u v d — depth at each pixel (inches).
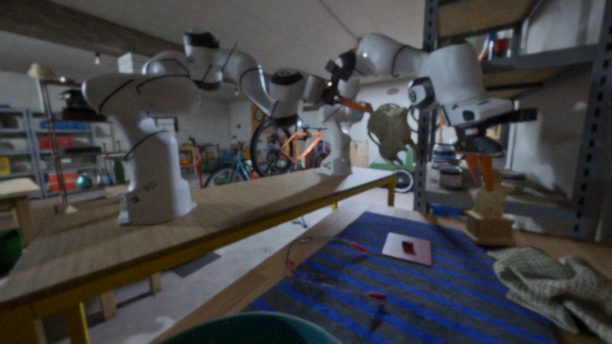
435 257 17.13
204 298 57.64
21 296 11.77
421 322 11.28
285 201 27.75
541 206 23.20
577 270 12.78
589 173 20.99
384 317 11.60
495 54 36.52
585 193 21.30
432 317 11.57
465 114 16.84
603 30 19.46
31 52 112.45
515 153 46.83
